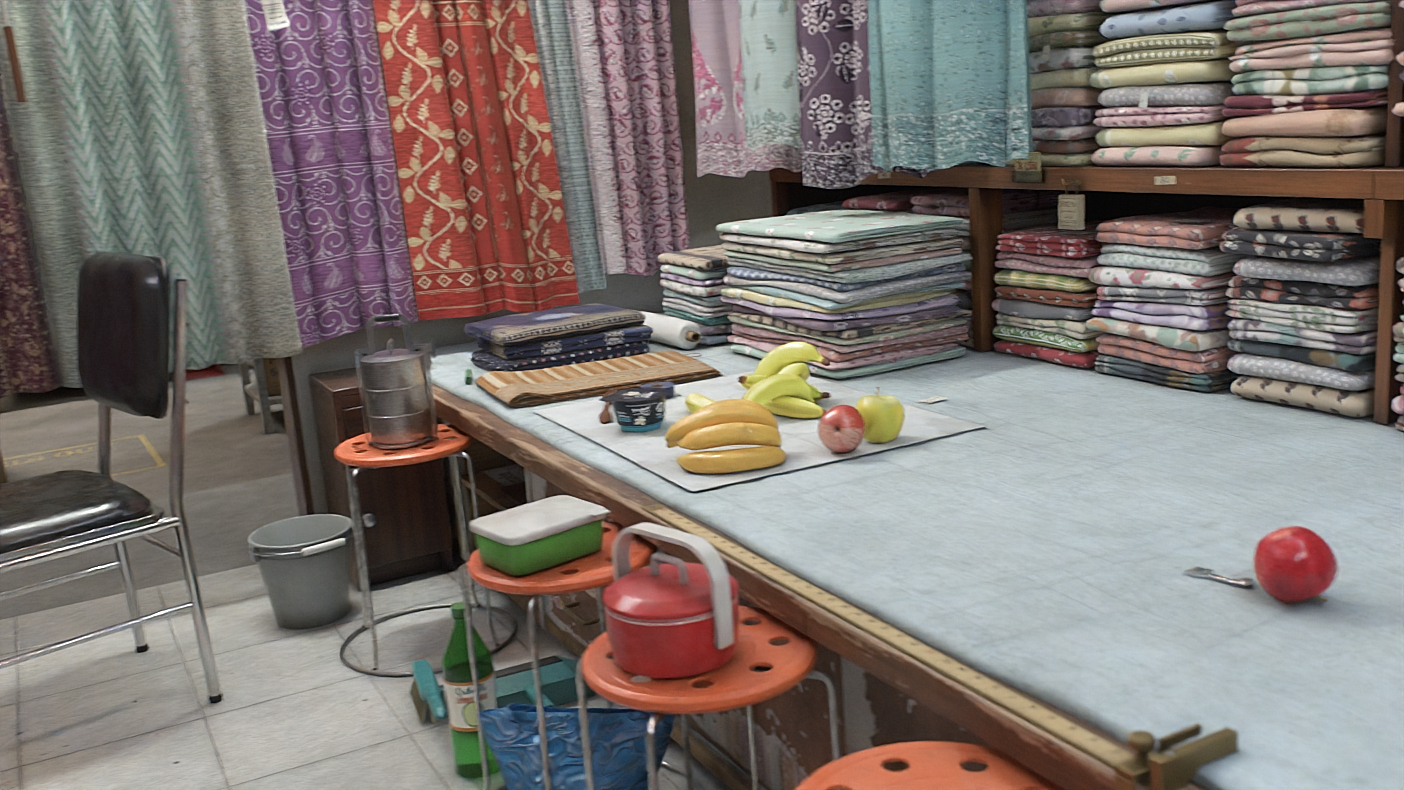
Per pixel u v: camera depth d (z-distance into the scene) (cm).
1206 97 210.8
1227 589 137.6
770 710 183.6
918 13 240.0
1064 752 111.1
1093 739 111.3
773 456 193.8
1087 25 233.1
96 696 254.0
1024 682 121.6
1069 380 239.1
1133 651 124.8
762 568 157.8
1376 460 178.4
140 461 441.3
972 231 264.6
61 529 225.0
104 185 267.6
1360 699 112.6
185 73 269.3
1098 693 117.0
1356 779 100.5
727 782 196.4
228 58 271.9
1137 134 223.6
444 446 252.6
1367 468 175.4
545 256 321.2
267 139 286.9
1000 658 125.7
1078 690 117.8
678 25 342.9
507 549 176.0
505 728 192.1
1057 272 247.9
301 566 275.2
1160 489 173.1
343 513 301.6
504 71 309.0
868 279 249.9
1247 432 196.7
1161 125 219.7
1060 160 241.0
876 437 202.6
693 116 349.3
